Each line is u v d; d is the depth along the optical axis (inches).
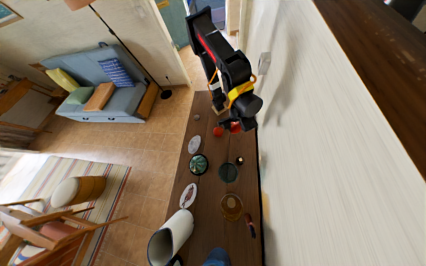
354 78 4.62
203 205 18.81
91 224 42.52
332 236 5.35
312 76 7.13
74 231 39.56
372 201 3.89
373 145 3.92
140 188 56.48
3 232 42.93
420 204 2.91
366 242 4.02
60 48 63.40
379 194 3.72
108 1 41.72
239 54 9.50
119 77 61.01
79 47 61.43
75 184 50.07
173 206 19.72
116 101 65.18
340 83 5.23
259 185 19.34
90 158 72.21
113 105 64.05
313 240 6.54
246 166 20.02
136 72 66.06
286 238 9.62
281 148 11.24
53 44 61.48
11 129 85.19
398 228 3.27
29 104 92.32
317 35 6.82
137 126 75.69
